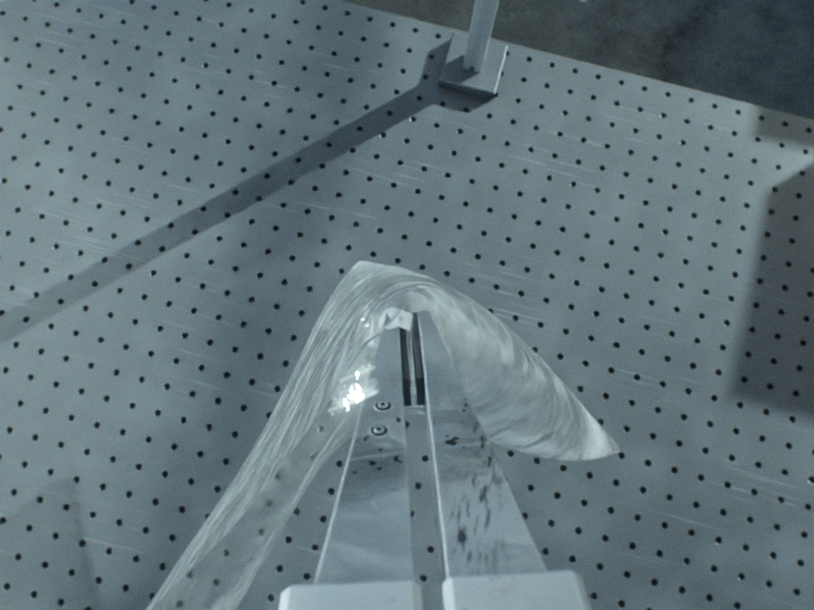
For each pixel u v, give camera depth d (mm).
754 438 661
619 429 660
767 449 659
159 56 740
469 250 698
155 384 661
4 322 671
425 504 641
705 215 712
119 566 623
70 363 664
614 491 647
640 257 700
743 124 736
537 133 729
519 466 651
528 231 704
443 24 1766
